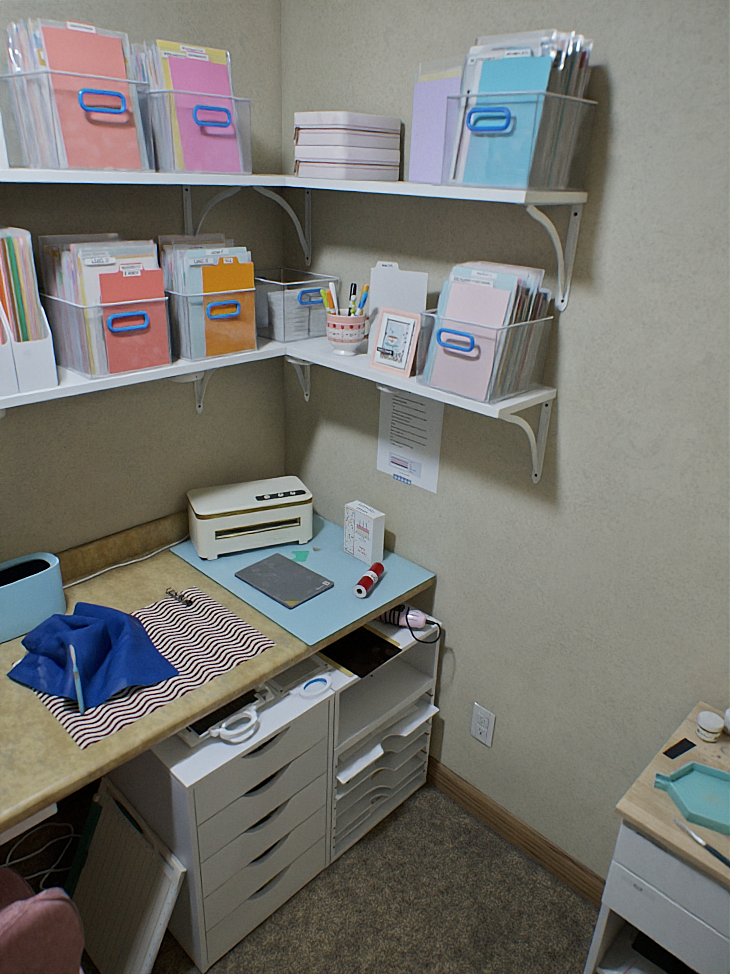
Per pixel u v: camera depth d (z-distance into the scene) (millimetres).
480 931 1763
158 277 1477
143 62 1418
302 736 1630
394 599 1813
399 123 1585
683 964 1405
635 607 1530
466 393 1428
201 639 1630
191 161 1456
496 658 1861
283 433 2241
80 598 1766
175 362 1595
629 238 1328
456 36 1463
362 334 1693
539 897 1852
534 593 1714
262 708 1603
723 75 1152
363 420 1972
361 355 1721
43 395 1367
